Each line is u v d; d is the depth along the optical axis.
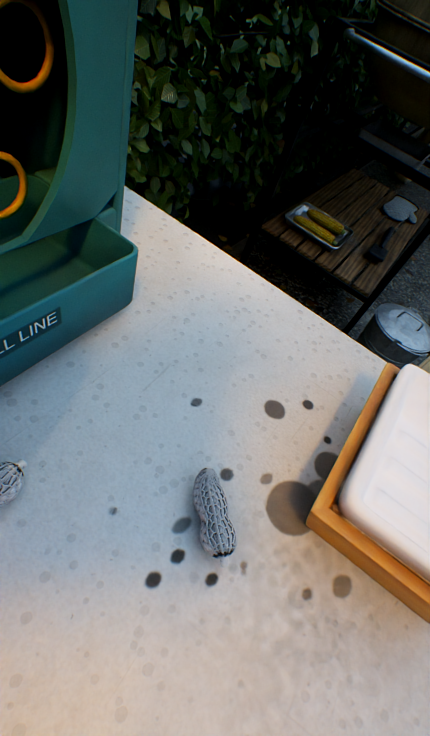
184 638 0.153
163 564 0.167
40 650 0.138
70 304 0.186
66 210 0.194
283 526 0.192
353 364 0.280
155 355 0.233
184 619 0.157
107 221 0.227
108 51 0.159
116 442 0.193
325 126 1.244
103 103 0.172
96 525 0.168
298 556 0.185
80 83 0.158
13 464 0.160
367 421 0.201
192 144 1.086
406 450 0.215
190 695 0.143
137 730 0.134
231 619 0.161
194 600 0.162
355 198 1.801
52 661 0.138
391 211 1.768
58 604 0.148
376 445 0.175
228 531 0.165
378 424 0.184
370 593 0.185
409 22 0.917
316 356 0.274
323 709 0.152
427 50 0.936
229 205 1.844
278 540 0.187
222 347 0.253
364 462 0.167
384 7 0.952
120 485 0.181
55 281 0.231
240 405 0.229
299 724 0.147
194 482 0.193
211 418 0.218
